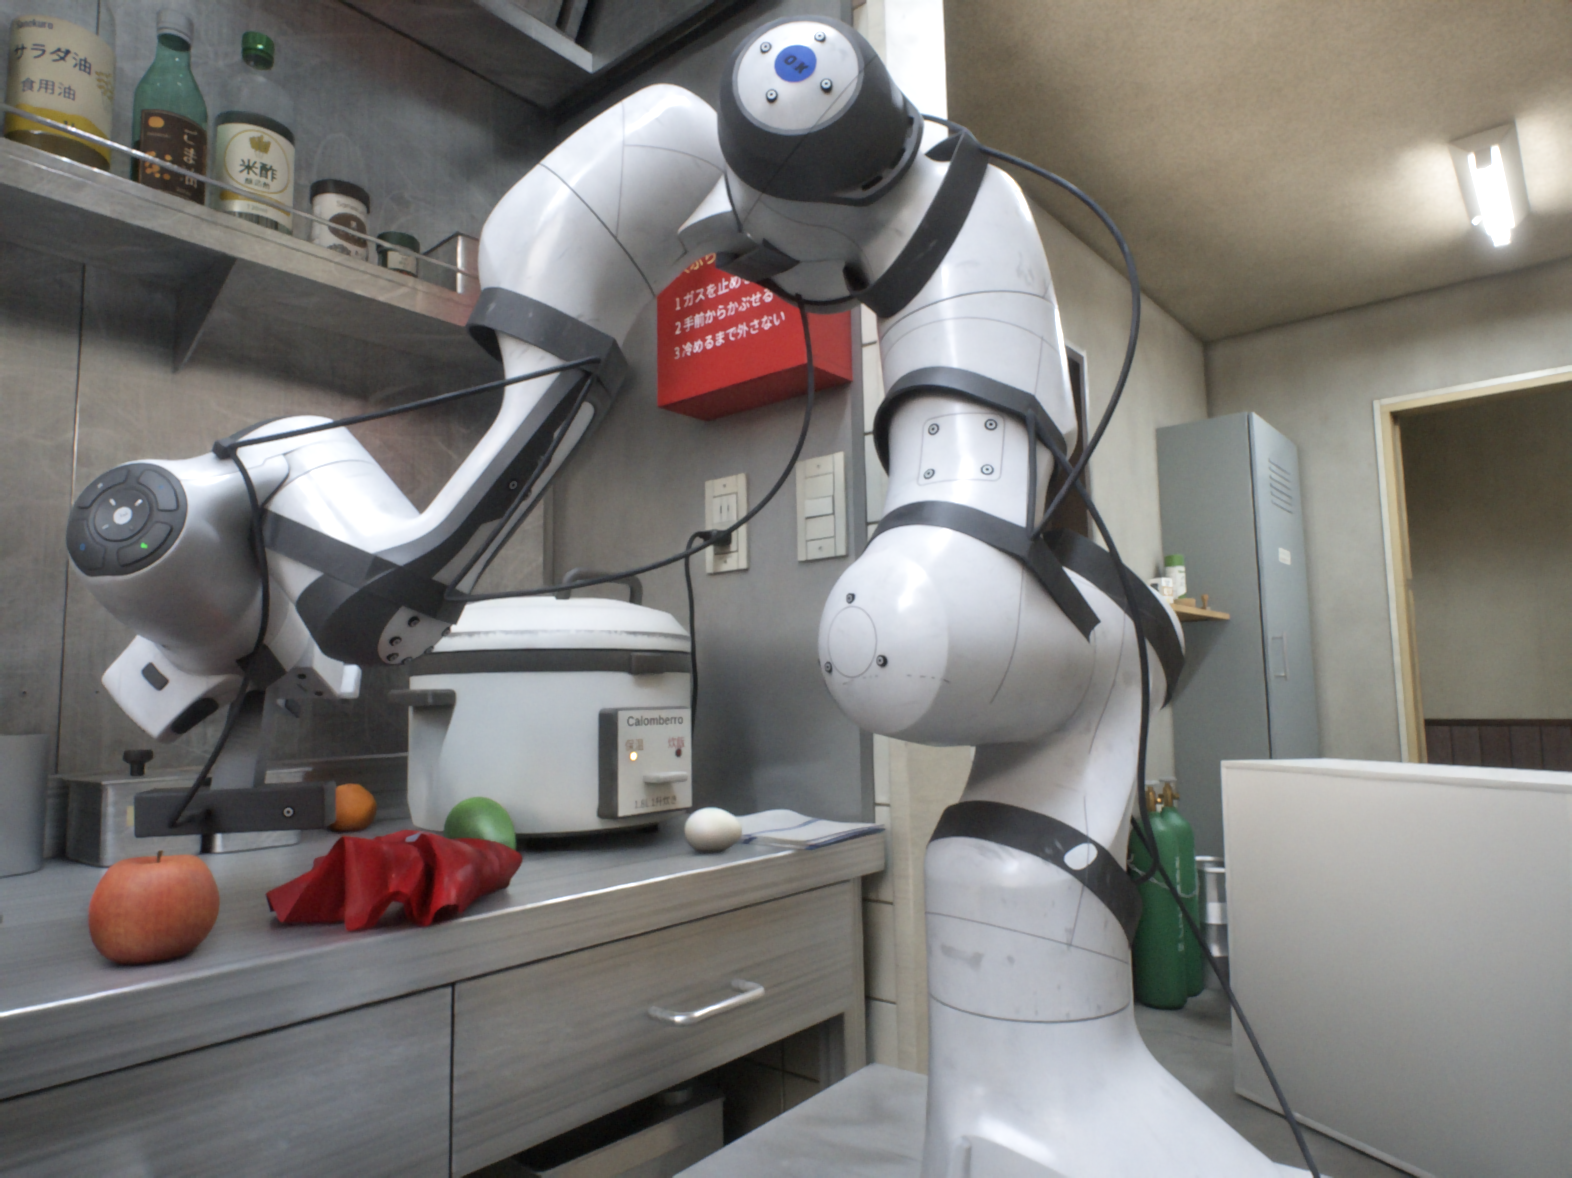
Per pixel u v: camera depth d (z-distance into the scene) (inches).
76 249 38.89
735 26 50.45
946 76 91.11
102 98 36.13
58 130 34.73
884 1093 29.70
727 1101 46.06
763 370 42.96
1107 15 83.29
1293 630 140.49
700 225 24.71
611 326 24.72
